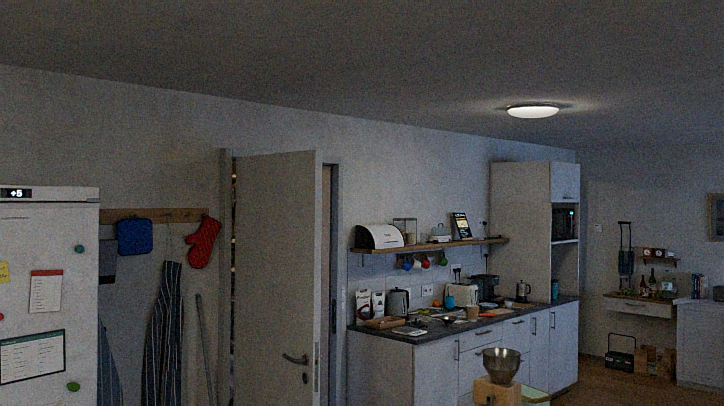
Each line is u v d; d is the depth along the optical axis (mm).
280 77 2892
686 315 5867
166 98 3253
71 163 2897
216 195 3489
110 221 3020
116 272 3065
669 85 2988
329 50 2342
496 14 1858
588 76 2786
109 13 1899
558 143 6211
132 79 2994
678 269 6282
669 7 1776
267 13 1875
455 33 2078
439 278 5091
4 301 2110
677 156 6292
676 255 6295
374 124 4479
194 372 3400
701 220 6137
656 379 6137
